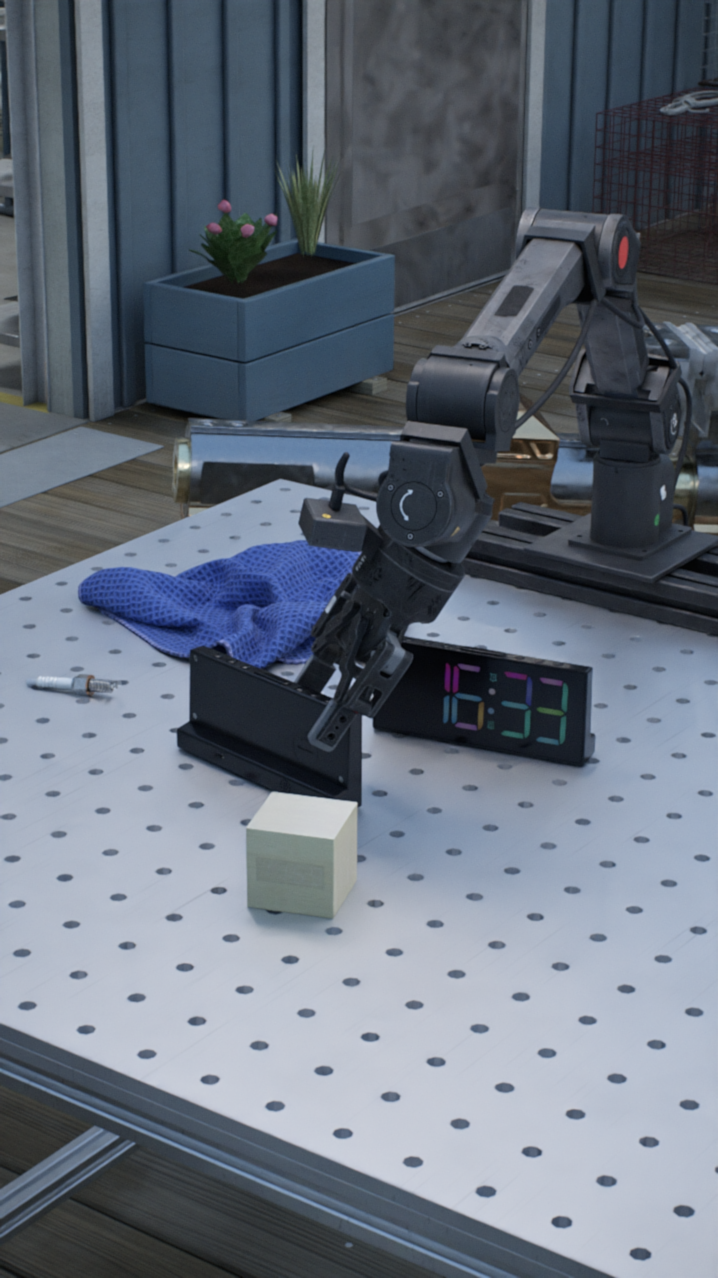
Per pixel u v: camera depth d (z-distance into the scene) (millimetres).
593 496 2328
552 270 1961
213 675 1982
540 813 1910
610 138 7084
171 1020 1620
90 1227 2832
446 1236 1437
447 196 6765
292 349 5722
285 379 5726
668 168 7480
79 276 5653
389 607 1845
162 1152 1577
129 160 5703
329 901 1745
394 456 1780
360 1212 1499
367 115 6382
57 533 5037
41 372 5872
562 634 2256
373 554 1850
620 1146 1487
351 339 5904
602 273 2026
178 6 5694
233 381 5627
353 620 1873
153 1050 1586
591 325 2175
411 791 1945
